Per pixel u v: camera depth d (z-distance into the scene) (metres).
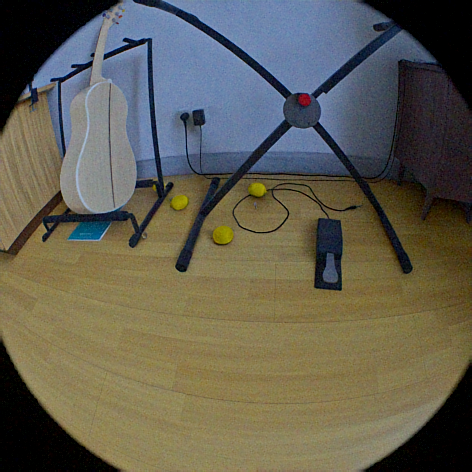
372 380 0.370
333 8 0.547
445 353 0.353
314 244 0.705
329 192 0.931
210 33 0.451
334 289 0.565
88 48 0.695
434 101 0.490
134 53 0.756
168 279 0.640
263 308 0.552
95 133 0.612
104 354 0.454
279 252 0.691
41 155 0.894
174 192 1.018
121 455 0.257
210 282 0.624
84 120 0.562
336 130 0.933
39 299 0.573
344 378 0.390
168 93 0.900
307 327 0.500
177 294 0.599
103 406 0.346
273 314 0.536
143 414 0.349
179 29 0.689
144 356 0.460
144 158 1.125
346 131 0.927
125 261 0.704
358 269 0.612
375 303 0.519
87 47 0.689
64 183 0.567
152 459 0.266
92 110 0.571
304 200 0.893
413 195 0.898
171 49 0.756
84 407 0.332
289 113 0.564
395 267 0.598
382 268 0.603
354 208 0.828
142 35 0.695
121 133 0.762
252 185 0.895
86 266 0.694
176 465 0.262
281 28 0.665
